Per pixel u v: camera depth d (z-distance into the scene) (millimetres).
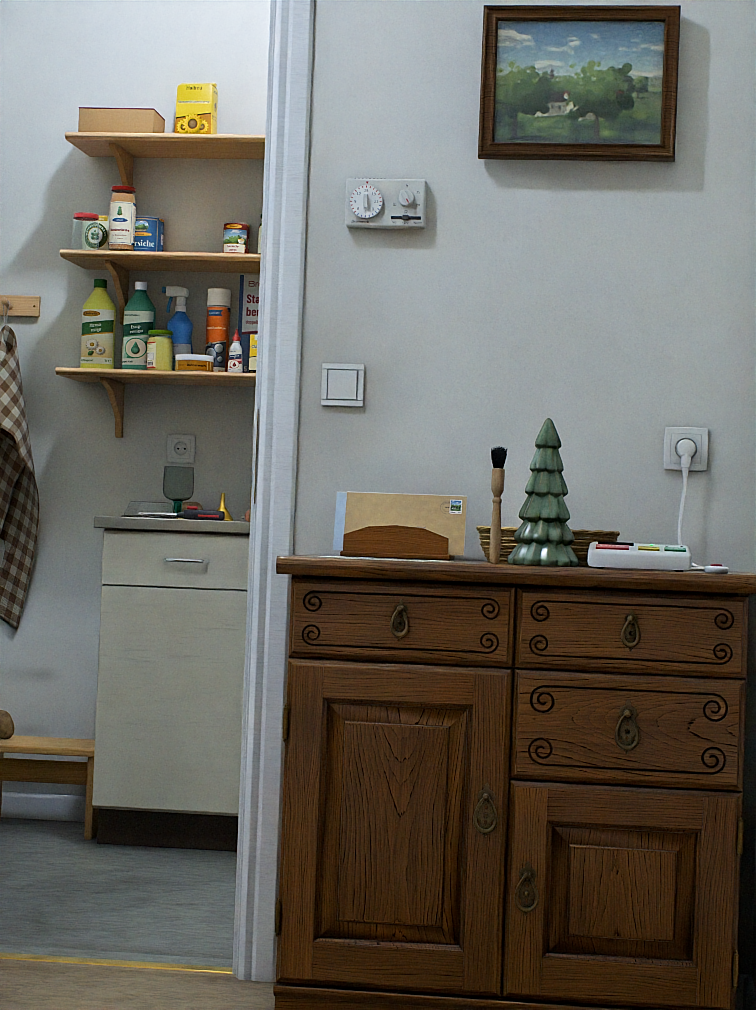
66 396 5519
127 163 5441
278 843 3635
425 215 3622
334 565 3225
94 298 5434
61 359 5523
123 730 5034
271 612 3643
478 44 3630
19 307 5525
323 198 3661
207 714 5007
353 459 3645
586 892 3184
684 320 3573
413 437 3631
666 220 3580
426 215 3636
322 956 3236
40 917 4140
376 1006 3240
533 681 3200
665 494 3571
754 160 3562
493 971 3199
